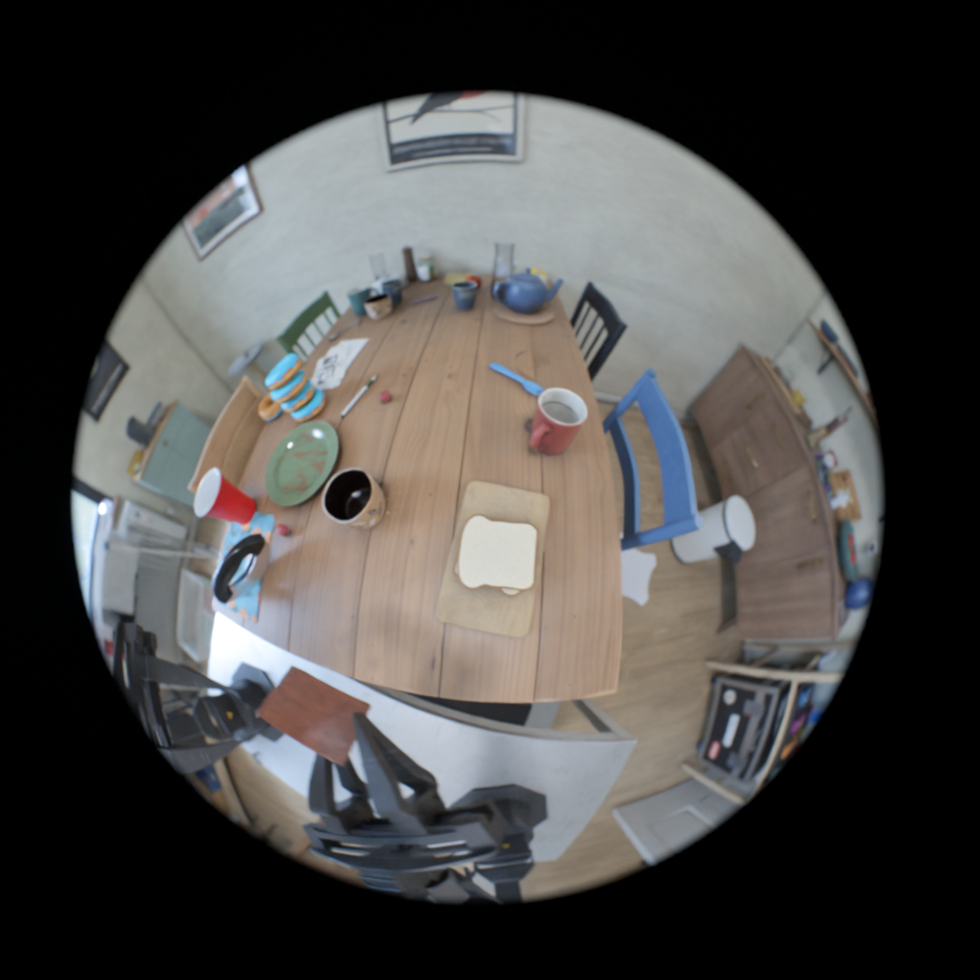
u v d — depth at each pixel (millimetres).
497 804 219
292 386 371
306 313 596
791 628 354
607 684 274
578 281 755
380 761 80
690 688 755
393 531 370
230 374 841
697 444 1338
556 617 320
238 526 367
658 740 654
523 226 557
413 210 491
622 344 1020
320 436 433
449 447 426
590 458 417
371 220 504
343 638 305
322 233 500
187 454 844
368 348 560
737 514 686
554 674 287
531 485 398
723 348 776
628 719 744
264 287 652
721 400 923
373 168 273
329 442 419
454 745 297
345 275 738
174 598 759
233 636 344
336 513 345
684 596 968
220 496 278
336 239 550
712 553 813
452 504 387
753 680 461
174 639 673
